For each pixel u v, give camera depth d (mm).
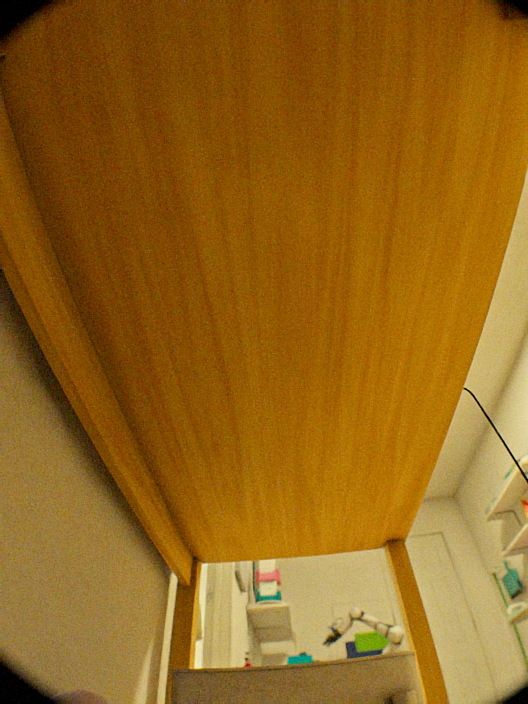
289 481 760
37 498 449
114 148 372
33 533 430
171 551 786
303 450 699
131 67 327
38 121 347
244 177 401
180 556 847
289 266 469
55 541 473
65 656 436
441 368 592
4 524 380
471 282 498
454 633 2992
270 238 445
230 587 1846
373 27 318
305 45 326
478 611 3113
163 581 881
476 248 467
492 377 2995
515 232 2225
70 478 535
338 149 388
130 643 643
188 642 789
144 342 527
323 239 450
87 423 509
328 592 3400
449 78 347
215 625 1682
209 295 487
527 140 385
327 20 313
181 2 296
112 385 573
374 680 370
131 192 402
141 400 596
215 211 422
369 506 844
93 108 346
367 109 365
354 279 486
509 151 393
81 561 531
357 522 888
